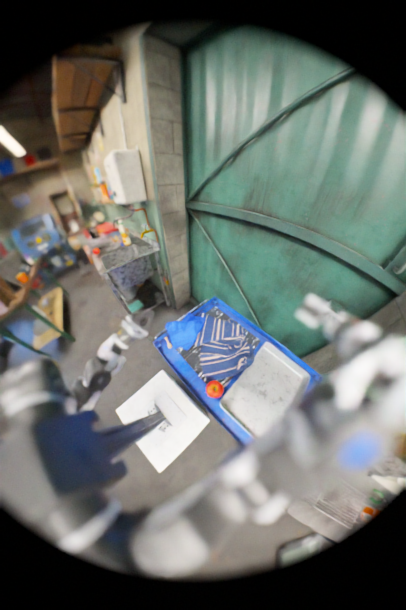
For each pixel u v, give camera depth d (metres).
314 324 0.191
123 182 0.649
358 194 0.252
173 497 0.487
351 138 0.154
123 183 0.653
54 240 1.918
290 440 0.089
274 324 0.941
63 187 1.761
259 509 0.054
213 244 0.996
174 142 0.553
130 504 0.410
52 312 1.368
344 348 0.116
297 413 0.114
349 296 0.455
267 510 0.050
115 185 0.678
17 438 0.052
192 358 0.548
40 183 1.383
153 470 0.624
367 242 0.306
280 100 0.206
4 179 0.796
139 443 0.501
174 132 0.508
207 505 0.070
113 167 0.566
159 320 1.622
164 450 0.487
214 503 0.072
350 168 0.220
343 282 0.451
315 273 0.547
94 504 0.051
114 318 1.633
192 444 0.777
